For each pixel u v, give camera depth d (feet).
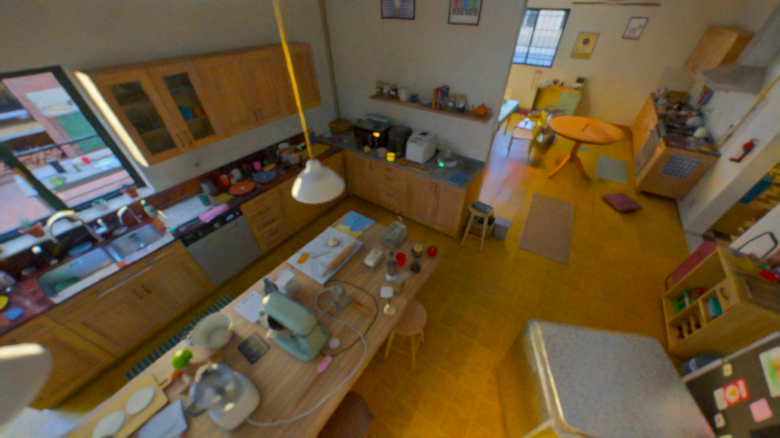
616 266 10.647
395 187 11.993
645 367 4.792
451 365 7.769
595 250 11.321
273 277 6.604
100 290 6.672
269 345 5.306
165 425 4.266
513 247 11.445
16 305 5.950
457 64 9.392
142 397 4.536
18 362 2.237
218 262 9.137
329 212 13.253
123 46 6.767
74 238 7.245
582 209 13.514
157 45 7.291
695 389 5.076
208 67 7.598
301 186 4.311
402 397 7.141
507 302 9.382
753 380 4.122
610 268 10.568
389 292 6.236
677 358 7.910
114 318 7.146
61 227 7.118
